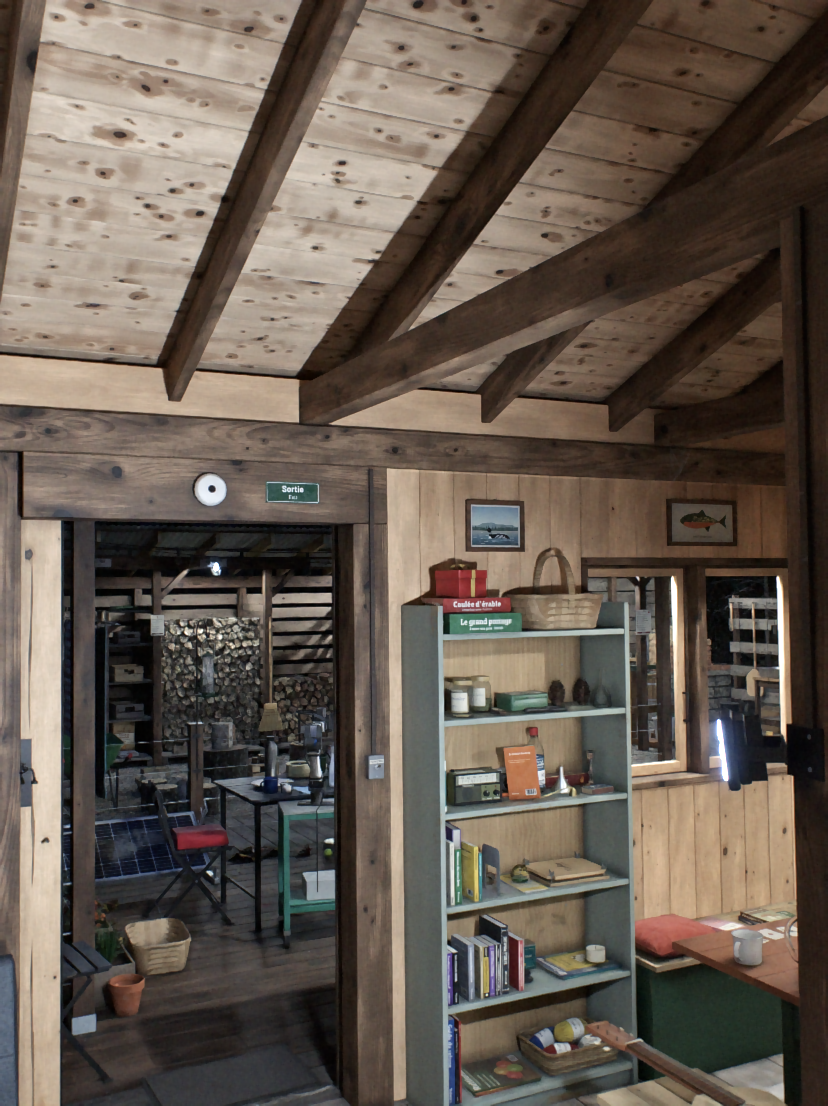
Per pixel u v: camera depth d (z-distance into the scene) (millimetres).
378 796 3822
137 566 11244
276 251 3131
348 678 3850
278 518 3695
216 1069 4100
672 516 4497
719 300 3795
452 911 3638
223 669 11894
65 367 3423
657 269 2002
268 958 5339
